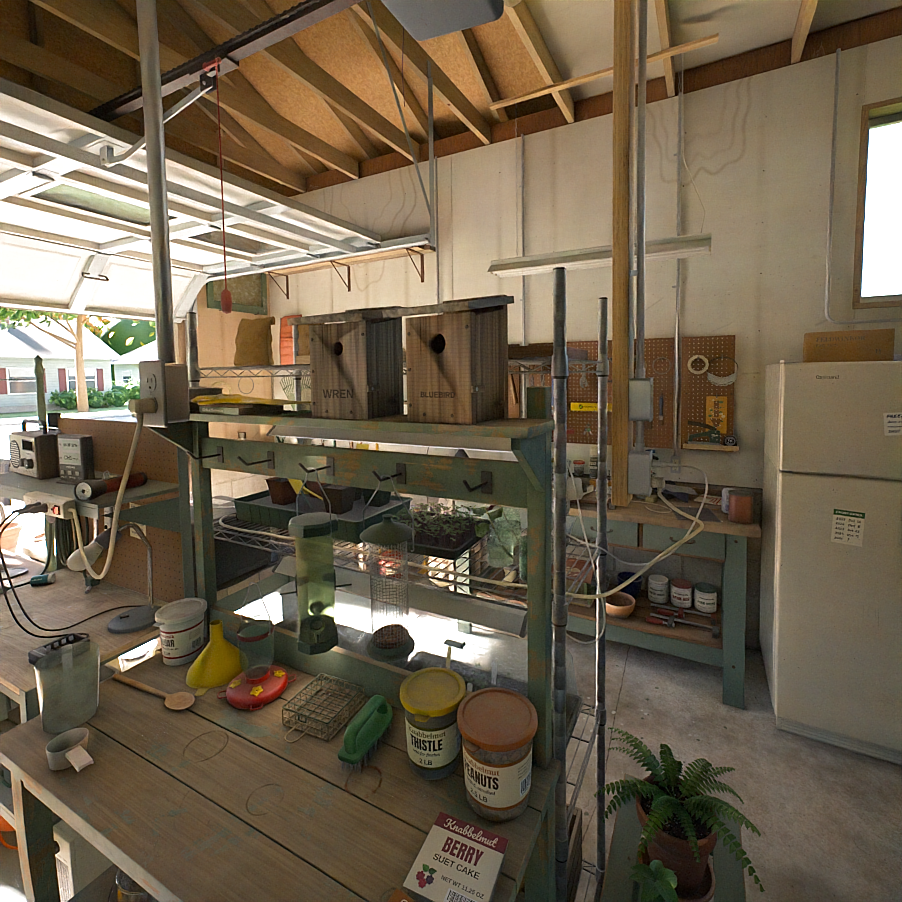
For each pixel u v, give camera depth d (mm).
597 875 1401
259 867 756
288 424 992
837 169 2503
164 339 802
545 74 2611
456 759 936
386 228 3854
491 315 845
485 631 2964
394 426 865
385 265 3880
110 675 1671
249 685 1135
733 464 2806
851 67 2456
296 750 984
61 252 2792
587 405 3135
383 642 987
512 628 1207
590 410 3125
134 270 3161
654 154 2902
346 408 930
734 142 2707
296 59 2572
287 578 1976
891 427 1840
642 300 1119
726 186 2737
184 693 1149
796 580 2013
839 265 2522
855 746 1983
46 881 1072
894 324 2435
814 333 2129
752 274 2704
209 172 1823
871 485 1879
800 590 2008
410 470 1043
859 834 1658
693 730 2125
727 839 1019
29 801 1046
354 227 2573
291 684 1194
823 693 1995
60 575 1788
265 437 4514
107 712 1109
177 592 1525
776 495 2094
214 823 830
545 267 2768
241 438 4194
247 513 1529
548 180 3216
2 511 4435
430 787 892
